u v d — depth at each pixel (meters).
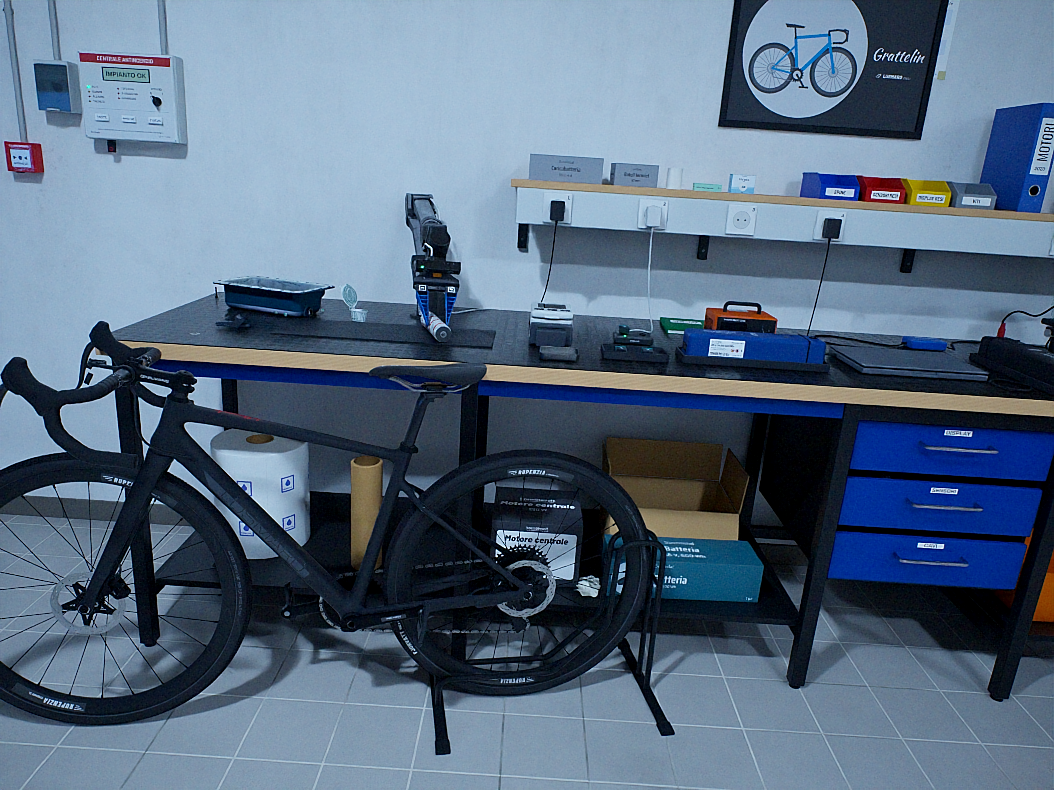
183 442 1.642
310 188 2.432
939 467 1.915
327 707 1.907
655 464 2.542
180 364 1.854
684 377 1.803
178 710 1.864
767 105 2.326
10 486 1.615
